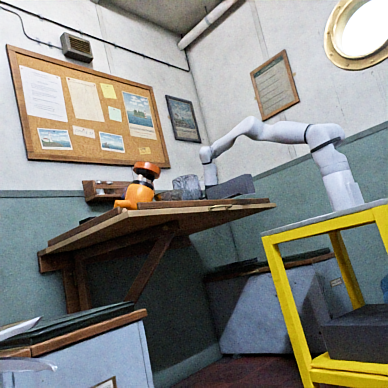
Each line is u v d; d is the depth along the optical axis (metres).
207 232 2.374
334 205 1.271
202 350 2.056
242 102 2.475
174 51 2.708
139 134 2.187
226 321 2.108
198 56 2.743
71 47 1.974
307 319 1.772
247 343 2.013
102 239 1.502
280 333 1.873
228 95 2.555
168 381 1.849
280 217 2.292
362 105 1.961
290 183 2.240
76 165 1.837
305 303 1.775
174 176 2.312
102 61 2.175
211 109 2.664
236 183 1.565
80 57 2.026
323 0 2.102
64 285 1.606
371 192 1.935
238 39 2.493
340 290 1.851
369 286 1.956
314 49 2.134
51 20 1.994
